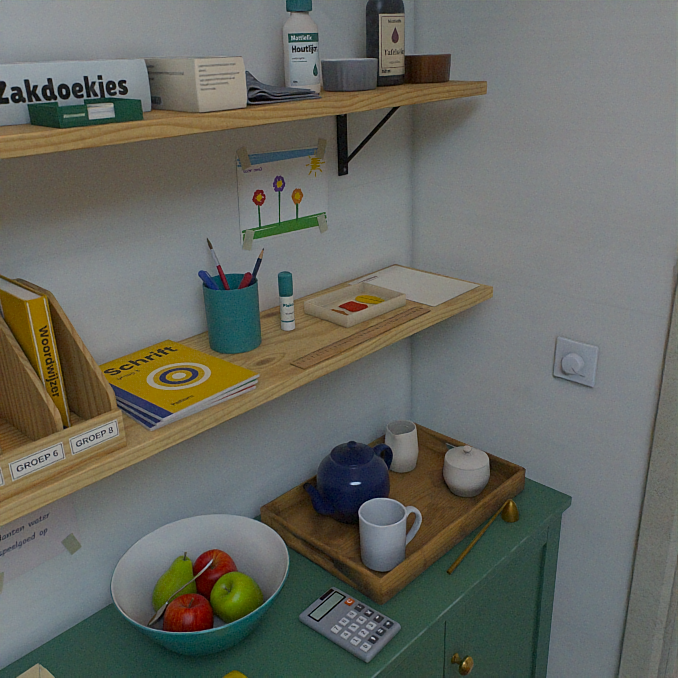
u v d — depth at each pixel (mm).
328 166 1343
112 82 877
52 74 826
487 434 1593
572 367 1365
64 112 766
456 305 1321
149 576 1180
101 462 856
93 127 785
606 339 1328
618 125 1200
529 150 1323
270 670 1069
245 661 1085
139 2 1007
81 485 843
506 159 1361
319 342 1169
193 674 1067
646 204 1207
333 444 1557
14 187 947
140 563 1176
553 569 1496
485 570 1251
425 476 1505
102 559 1193
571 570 1544
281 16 1184
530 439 1515
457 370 1598
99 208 1038
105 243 1058
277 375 1059
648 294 1249
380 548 1220
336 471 1332
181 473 1269
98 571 1194
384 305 1273
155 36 1036
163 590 1131
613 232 1260
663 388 1264
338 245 1415
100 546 1184
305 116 996
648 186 1196
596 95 1211
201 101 885
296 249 1336
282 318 1212
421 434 1615
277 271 1315
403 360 1667
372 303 1318
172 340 1185
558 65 1240
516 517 1368
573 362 1360
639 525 1397
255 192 1233
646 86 1153
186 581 1137
